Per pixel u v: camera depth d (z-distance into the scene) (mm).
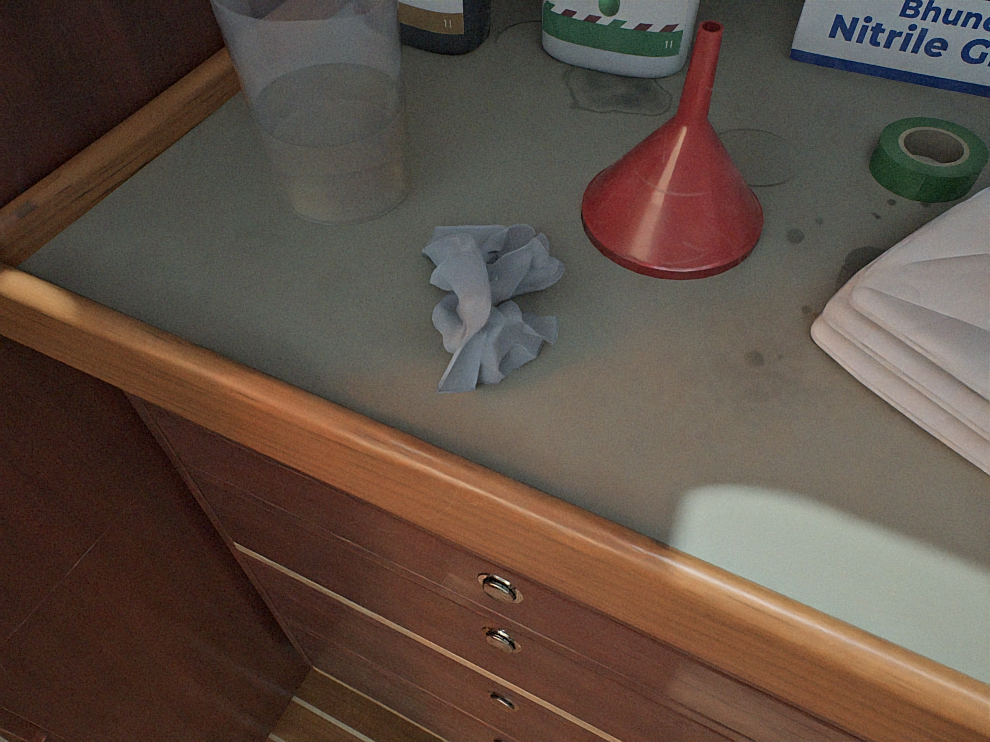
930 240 393
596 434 375
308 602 787
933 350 352
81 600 635
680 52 551
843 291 395
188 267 449
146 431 632
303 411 356
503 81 568
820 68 573
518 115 541
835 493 354
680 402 386
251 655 952
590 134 527
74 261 453
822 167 501
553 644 536
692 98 401
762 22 615
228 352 409
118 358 404
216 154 516
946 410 363
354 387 394
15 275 411
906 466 362
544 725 709
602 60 562
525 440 373
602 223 450
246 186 495
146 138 503
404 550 537
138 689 756
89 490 598
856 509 349
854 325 381
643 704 540
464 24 567
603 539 314
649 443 371
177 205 484
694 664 448
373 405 387
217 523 720
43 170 468
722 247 435
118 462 615
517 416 382
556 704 641
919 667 282
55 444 551
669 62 553
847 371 397
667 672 476
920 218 469
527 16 626
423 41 584
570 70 576
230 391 369
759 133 525
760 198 483
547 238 463
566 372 399
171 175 502
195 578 776
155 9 501
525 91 560
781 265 446
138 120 499
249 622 915
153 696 785
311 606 794
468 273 370
